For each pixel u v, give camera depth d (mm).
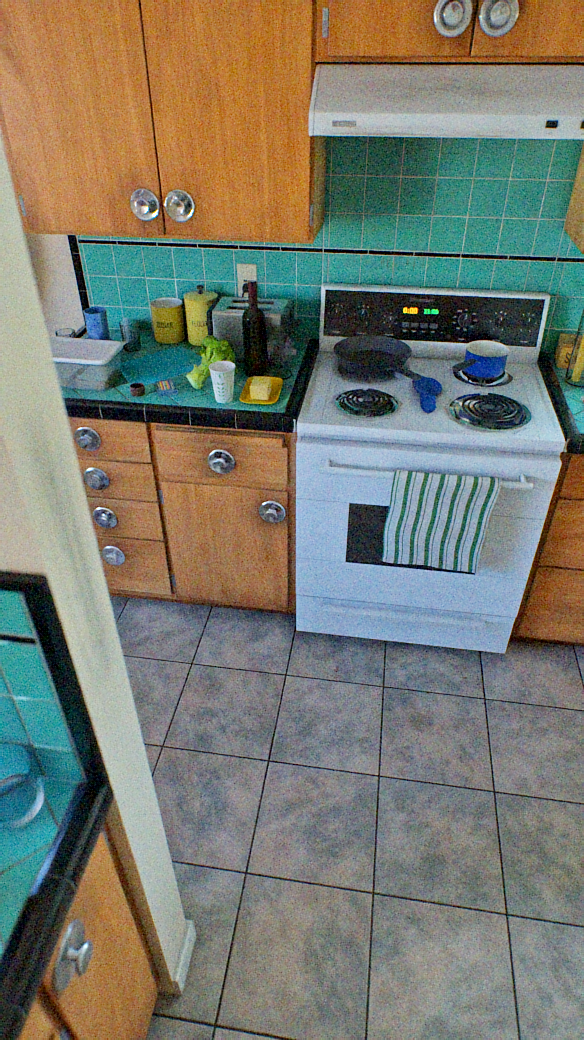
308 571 2213
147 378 2148
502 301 2168
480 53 1593
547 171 1976
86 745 921
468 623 2226
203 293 2303
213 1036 1488
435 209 2086
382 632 2351
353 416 1934
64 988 920
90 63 1731
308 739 2108
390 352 2255
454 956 1613
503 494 1914
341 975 1582
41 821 947
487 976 1579
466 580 2130
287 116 1734
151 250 2302
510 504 1931
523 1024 1503
